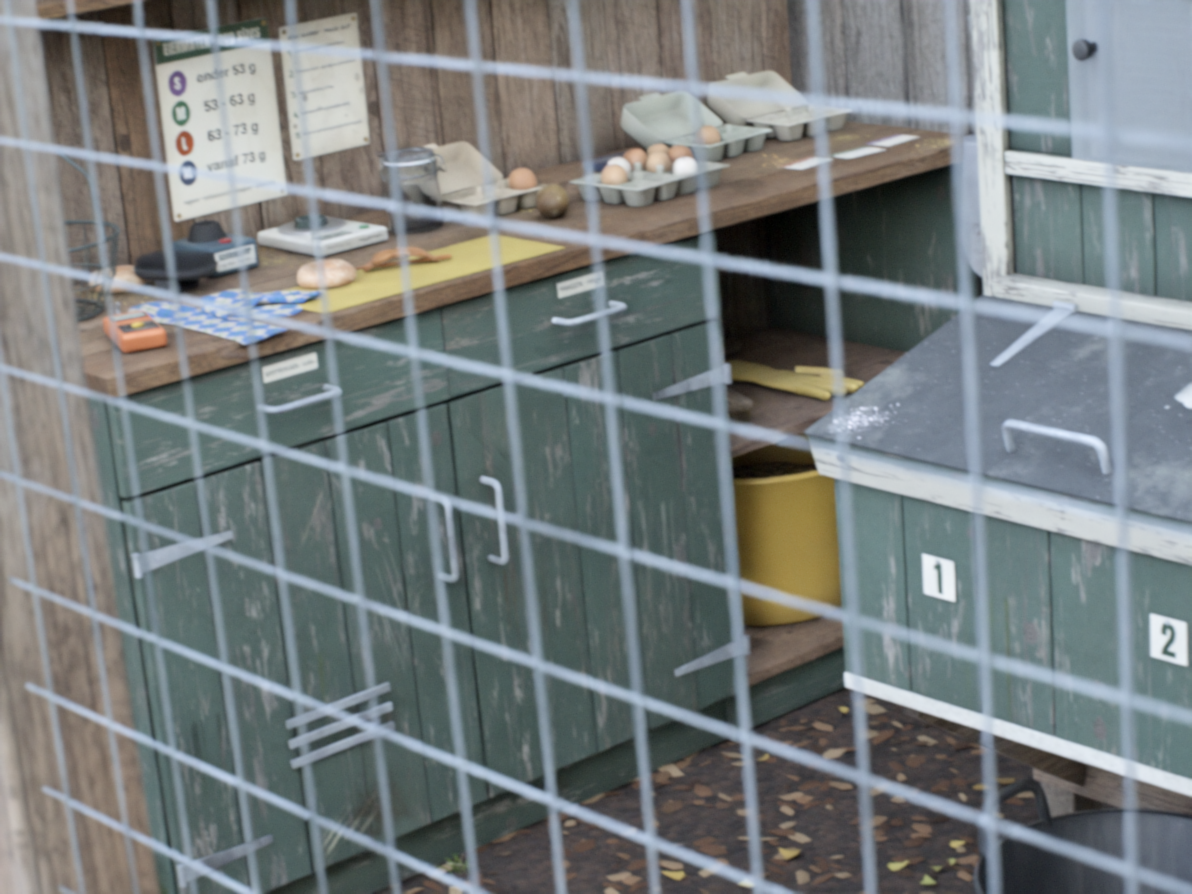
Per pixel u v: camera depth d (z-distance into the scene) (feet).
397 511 12.751
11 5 3.790
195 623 12.087
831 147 15.053
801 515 14.987
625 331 13.503
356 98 14.283
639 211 13.851
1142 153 11.921
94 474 4.011
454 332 12.789
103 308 12.743
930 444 10.434
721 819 13.726
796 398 15.025
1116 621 9.928
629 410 13.610
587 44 15.278
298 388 12.248
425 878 13.346
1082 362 10.645
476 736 13.299
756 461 16.000
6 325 3.871
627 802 14.018
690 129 15.474
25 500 3.940
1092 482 9.843
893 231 15.589
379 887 13.209
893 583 10.781
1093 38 11.574
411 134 14.571
